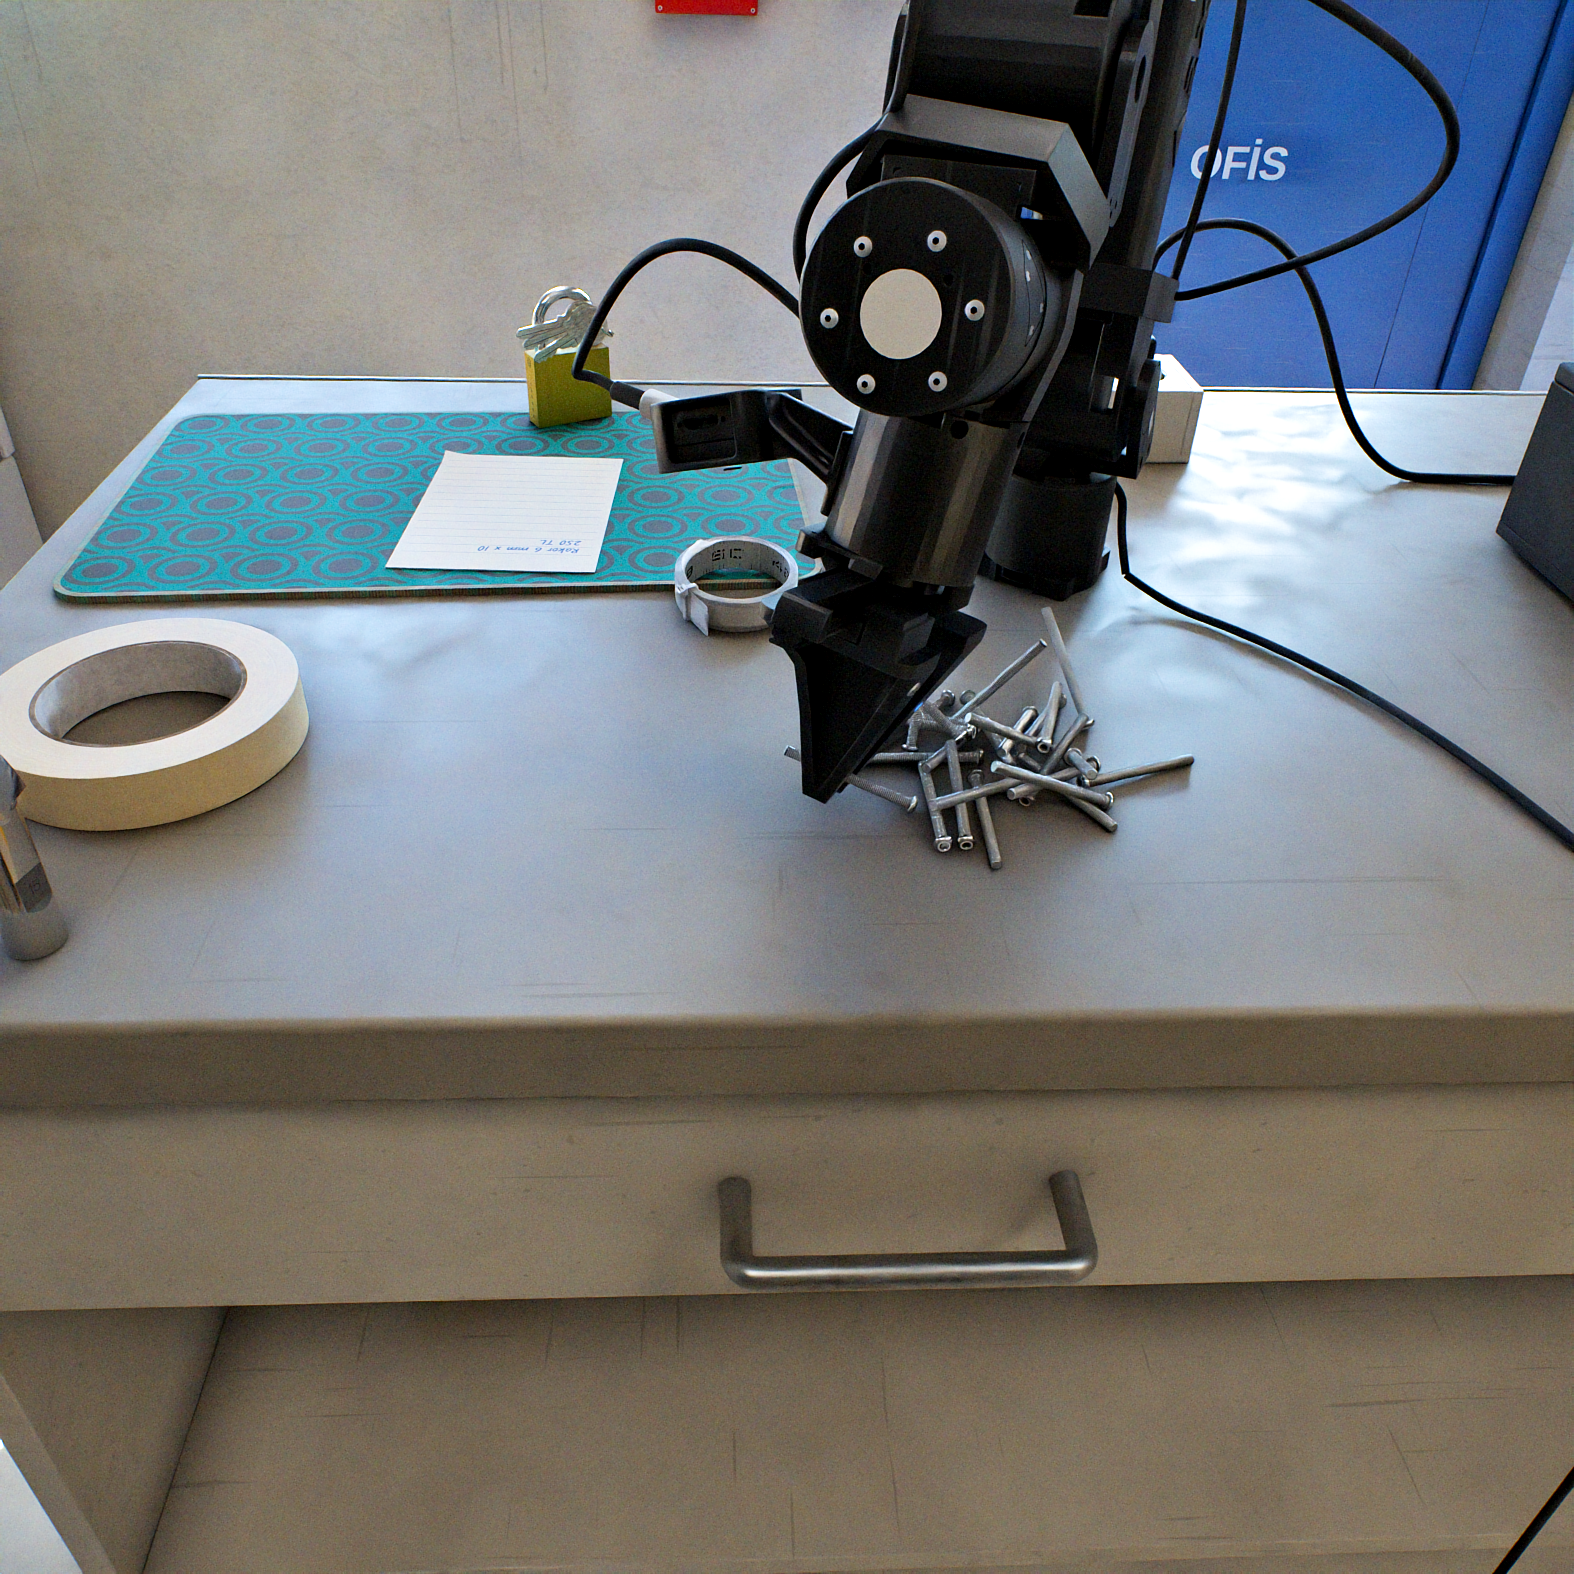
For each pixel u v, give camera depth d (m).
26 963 0.430
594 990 0.427
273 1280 0.524
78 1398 0.658
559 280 2.014
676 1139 0.484
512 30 1.816
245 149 1.888
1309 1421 0.820
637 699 0.572
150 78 1.830
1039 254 0.380
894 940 0.451
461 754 0.534
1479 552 0.718
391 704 0.563
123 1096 0.426
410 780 0.518
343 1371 0.829
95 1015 0.412
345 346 2.058
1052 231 0.406
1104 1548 0.756
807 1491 0.777
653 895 0.466
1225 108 0.587
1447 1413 0.827
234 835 0.487
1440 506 0.767
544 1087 0.432
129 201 1.922
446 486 0.739
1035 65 0.379
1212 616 0.649
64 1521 0.665
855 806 0.513
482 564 0.661
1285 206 2.145
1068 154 0.377
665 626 0.625
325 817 0.498
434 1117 0.471
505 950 0.441
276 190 1.922
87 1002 0.417
